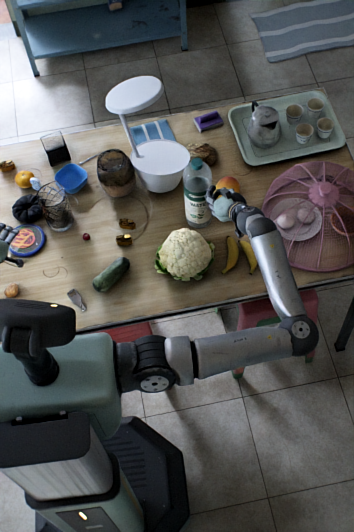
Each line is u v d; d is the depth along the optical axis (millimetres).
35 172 2354
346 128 3367
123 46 3734
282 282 1590
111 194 2232
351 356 2753
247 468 2543
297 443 2583
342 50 3646
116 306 2073
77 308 2076
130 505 1833
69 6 3705
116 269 2084
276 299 1586
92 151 2391
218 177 2309
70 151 2395
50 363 1400
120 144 2402
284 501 2477
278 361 2755
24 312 1294
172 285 2102
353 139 3329
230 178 2221
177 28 3585
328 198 2041
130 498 1847
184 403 2682
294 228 2026
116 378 1483
